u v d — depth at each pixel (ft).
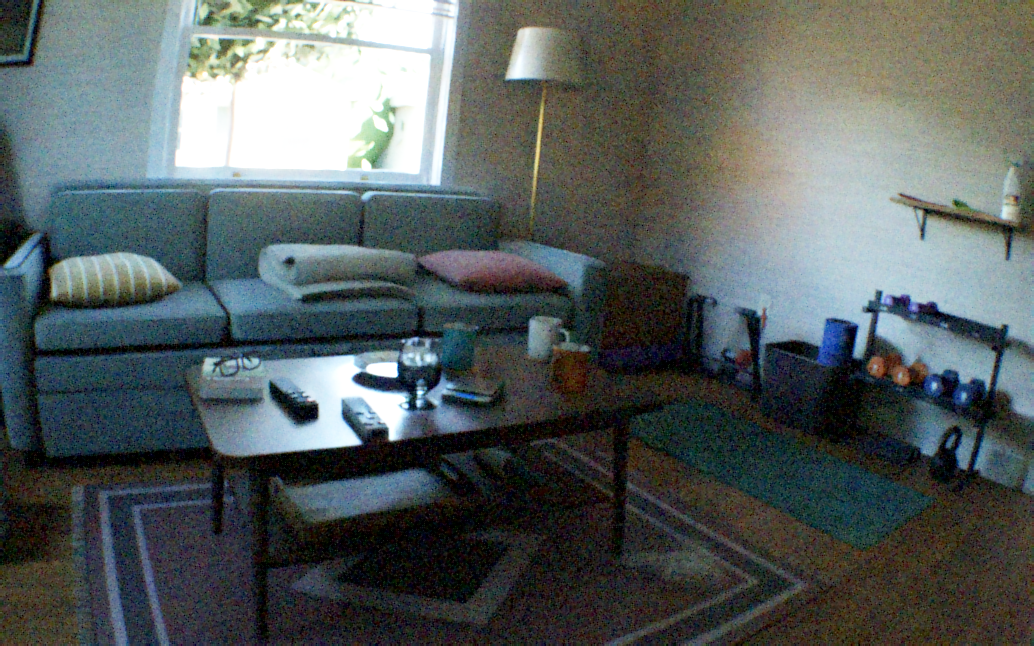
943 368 7.965
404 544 4.391
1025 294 6.868
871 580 5.096
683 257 11.988
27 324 4.905
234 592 4.256
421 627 4.266
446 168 10.415
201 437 6.062
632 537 5.783
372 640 4.046
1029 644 3.784
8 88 6.423
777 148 10.148
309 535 4.138
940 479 7.176
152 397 5.703
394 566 4.971
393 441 3.936
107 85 7.310
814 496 6.779
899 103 8.241
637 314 11.346
